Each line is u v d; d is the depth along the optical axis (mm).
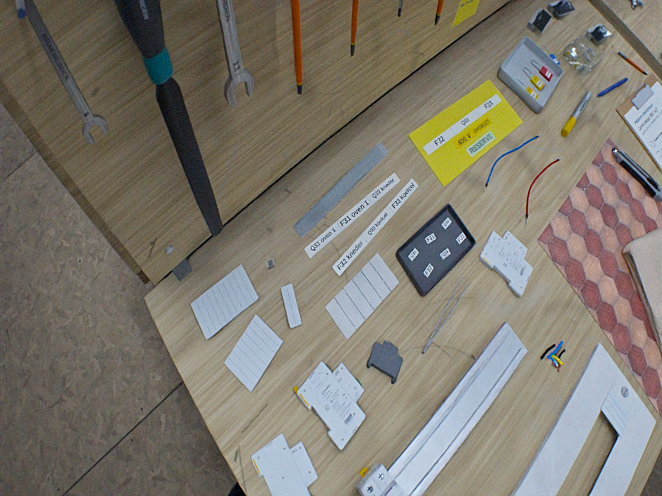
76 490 1182
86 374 1319
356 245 595
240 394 512
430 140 671
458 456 503
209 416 499
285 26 373
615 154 695
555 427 510
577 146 701
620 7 925
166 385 1336
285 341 541
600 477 488
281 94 439
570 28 827
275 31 367
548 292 593
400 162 652
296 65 361
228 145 428
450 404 515
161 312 540
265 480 471
